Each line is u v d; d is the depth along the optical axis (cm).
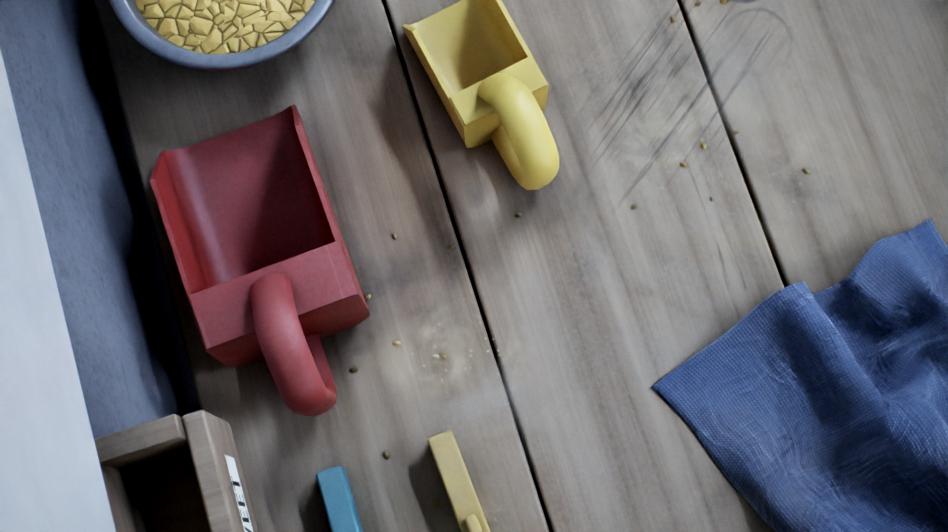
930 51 87.9
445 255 85.8
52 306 57.5
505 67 88.3
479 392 83.7
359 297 77.8
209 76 89.2
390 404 83.7
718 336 84.0
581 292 85.0
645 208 86.1
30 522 46.6
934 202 85.5
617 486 82.1
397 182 87.1
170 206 81.1
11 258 53.7
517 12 89.5
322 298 76.8
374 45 89.3
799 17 88.8
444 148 87.5
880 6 88.7
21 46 73.4
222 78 89.2
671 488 81.9
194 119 88.6
